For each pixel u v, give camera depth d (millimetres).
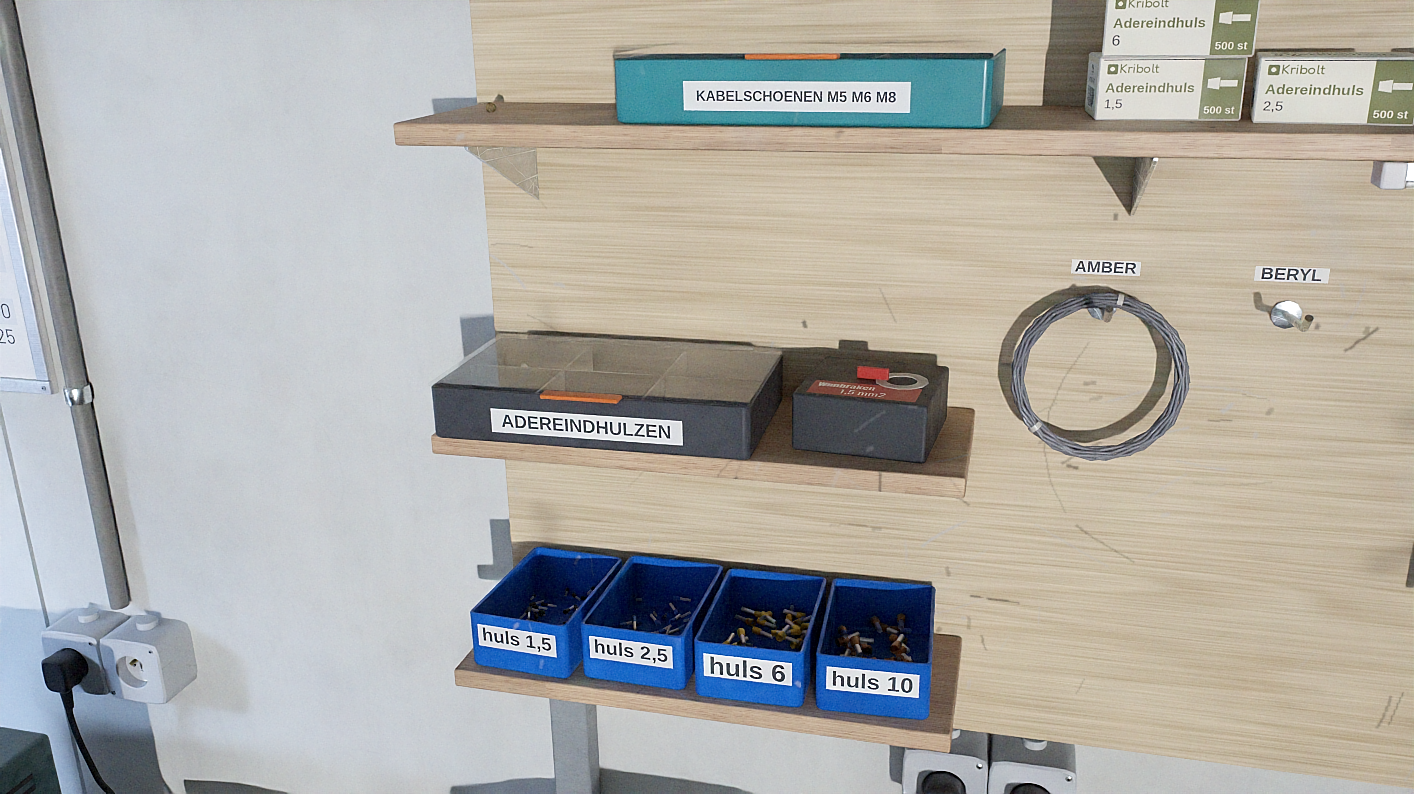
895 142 760
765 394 912
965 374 962
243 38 1089
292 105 1097
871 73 755
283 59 1085
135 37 1116
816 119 774
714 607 996
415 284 1124
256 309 1178
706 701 948
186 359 1219
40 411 1290
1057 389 947
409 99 1066
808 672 955
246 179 1134
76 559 1345
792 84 771
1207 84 761
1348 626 948
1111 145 728
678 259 993
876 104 759
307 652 1302
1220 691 993
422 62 1052
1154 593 980
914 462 858
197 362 1217
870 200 937
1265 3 825
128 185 1170
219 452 1246
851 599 1037
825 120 772
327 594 1270
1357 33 816
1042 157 894
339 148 1099
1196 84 762
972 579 1017
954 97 745
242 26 1085
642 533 1085
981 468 984
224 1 1082
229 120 1119
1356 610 942
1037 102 883
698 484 1055
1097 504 968
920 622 1031
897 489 846
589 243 1008
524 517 1112
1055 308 898
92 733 1428
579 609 992
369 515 1223
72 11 1124
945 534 1010
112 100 1144
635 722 1221
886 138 761
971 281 937
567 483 1089
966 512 999
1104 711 1025
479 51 979
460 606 1230
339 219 1123
